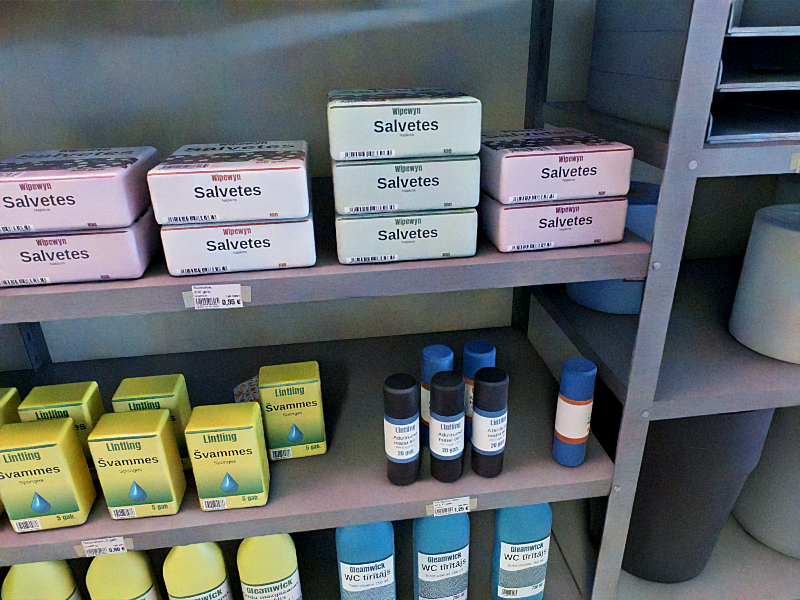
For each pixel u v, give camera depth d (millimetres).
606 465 873
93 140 1020
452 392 776
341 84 1036
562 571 1094
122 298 634
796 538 1087
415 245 674
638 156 749
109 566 857
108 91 991
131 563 868
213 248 643
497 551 976
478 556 1128
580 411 825
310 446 892
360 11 992
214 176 610
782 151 666
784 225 845
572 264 691
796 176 1112
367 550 912
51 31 943
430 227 667
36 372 1145
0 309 621
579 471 862
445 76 1054
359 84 1040
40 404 801
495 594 1018
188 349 1213
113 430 744
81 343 1175
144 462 753
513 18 1029
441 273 673
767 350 894
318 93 1037
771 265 860
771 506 1095
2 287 637
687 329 983
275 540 890
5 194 589
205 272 655
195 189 613
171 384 840
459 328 1279
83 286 635
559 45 1059
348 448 919
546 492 841
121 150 712
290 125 1054
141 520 791
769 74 821
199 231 633
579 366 816
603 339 957
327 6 982
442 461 826
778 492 1073
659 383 837
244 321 1203
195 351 1209
